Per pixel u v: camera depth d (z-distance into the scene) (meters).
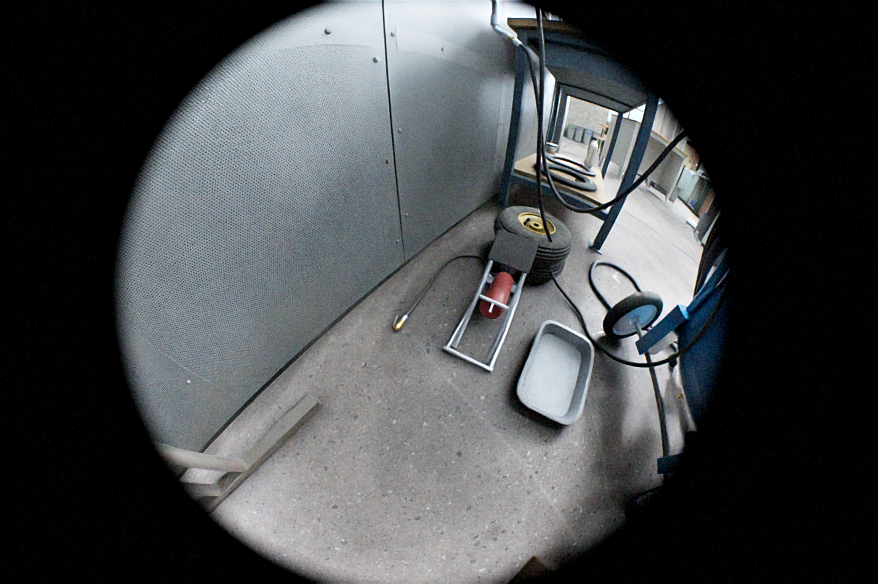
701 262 0.243
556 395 0.384
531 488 0.265
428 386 0.427
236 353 0.308
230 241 0.231
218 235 0.210
